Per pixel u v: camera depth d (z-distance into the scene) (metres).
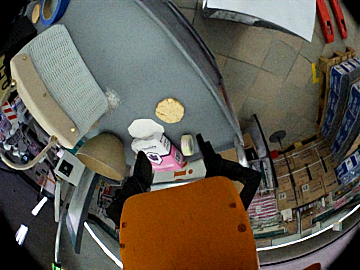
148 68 0.207
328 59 0.497
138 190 0.105
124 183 3.518
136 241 0.056
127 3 0.115
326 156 1.021
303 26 0.178
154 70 0.210
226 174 0.112
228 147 0.334
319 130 1.121
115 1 0.108
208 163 0.114
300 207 1.434
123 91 0.249
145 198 0.089
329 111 0.771
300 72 0.806
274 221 5.498
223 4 0.217
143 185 0.125
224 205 0.069
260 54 0.813
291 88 0.963
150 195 0.091
